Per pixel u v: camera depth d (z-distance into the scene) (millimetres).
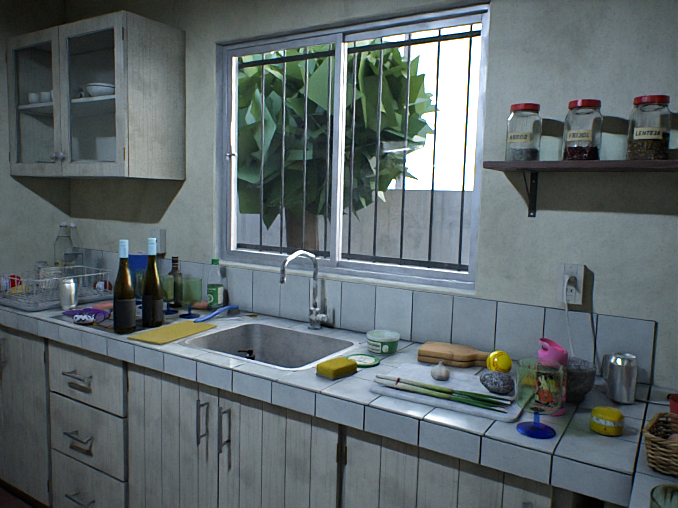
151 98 2298
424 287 1901
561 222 1641
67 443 2134
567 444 1149
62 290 2254
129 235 2737
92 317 2051
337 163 2115
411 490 1331
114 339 1882
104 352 1912
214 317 2214
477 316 1790
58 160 2462
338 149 2108
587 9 1563
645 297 1537
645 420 1288
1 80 2644
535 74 1651
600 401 1402
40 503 2373
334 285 2083
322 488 1477
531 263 1697
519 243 1712
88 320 2036
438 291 1870
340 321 2083
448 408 1319
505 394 1402
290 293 2200
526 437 1177
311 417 1481
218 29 2321
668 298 1507
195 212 2474
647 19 1486
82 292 2486
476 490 1241
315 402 1436
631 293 1555
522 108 1541
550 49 1623
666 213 1495
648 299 1533
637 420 1287
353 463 1417
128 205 2724
